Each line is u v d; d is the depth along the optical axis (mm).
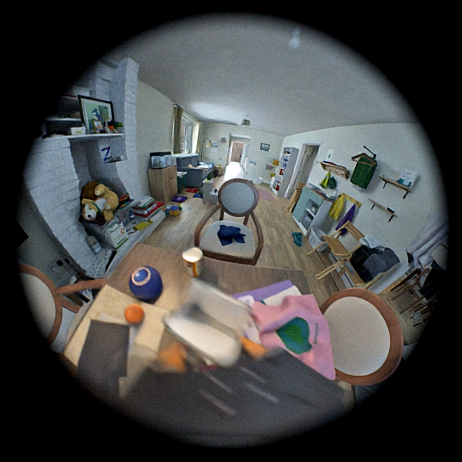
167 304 336
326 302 459
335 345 290
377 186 956
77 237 660
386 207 843
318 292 1220
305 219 2329
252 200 1202
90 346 130
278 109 1833
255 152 4873
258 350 69
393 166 683
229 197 1203
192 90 1428
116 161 990
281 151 4626
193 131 3869
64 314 328
